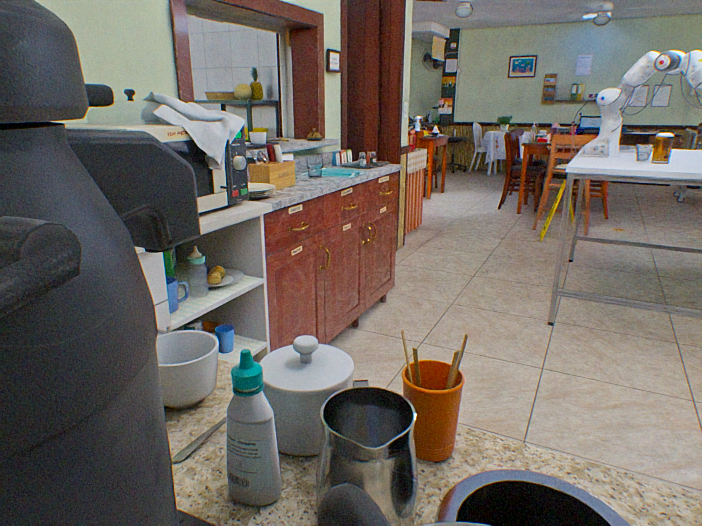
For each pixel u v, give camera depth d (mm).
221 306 1912
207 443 472
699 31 7398
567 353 2539
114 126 1280
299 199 1970
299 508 397
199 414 516
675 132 7801
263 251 1758
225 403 535
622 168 2504
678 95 7710
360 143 4065
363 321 2902
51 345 121
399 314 2999
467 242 4548
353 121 4023
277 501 404
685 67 2606
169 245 220
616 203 6316
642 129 7801
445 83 9100
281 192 2021
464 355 2515
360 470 342
